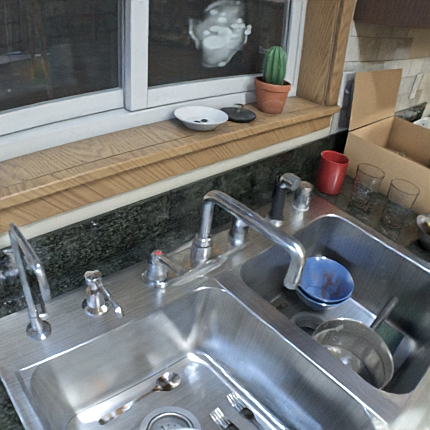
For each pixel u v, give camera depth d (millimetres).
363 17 829
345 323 683
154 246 749
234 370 669
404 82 1266
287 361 543
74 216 639
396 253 718
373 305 792
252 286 765
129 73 683
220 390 655
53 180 552
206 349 719
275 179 778
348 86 974
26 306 603
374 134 1121
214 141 708
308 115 865
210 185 793
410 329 714
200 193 786
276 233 519
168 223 771
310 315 814
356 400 437
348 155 1008
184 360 715
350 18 819
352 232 814
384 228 798
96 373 587
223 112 754
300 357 517
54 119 668
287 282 518
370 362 651
